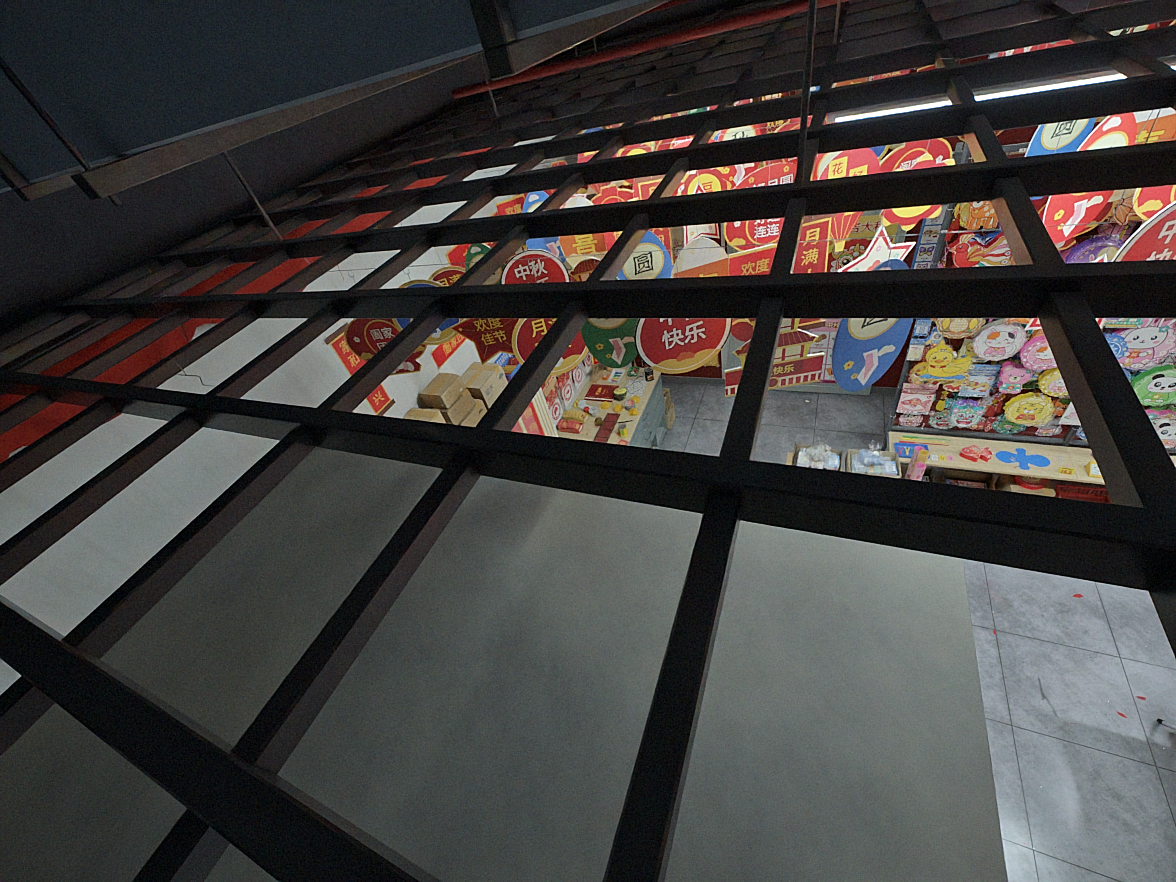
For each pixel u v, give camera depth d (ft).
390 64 1.812
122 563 5.335
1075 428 10.249
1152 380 8.764
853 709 3.171
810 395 16.891
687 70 6.244
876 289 1.698
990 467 10.629
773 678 3.413
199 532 1.642
